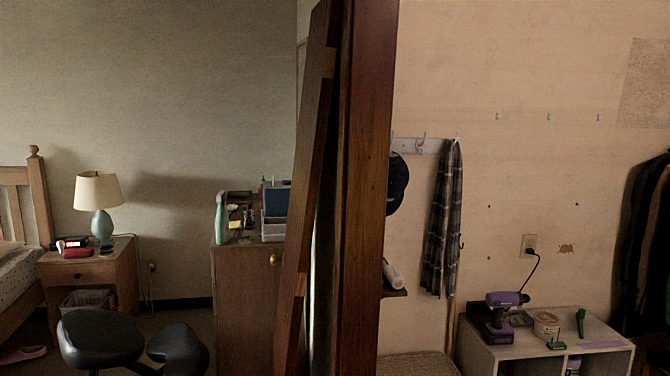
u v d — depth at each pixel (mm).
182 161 2957
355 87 1176
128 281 2875
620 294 1972
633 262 1878
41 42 2637
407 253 1790
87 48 2686
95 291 2962
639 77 1756
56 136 2786
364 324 1377
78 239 2728
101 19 2657
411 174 1701
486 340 1676
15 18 2584
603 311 2042
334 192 1472
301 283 1460
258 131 2990
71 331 1851
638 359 2158
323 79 1294
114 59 2726
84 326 1910
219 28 2779
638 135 1826
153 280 3142
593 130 1784
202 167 2990
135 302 3027
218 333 2245
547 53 1665
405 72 1592
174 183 2987
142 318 3092
